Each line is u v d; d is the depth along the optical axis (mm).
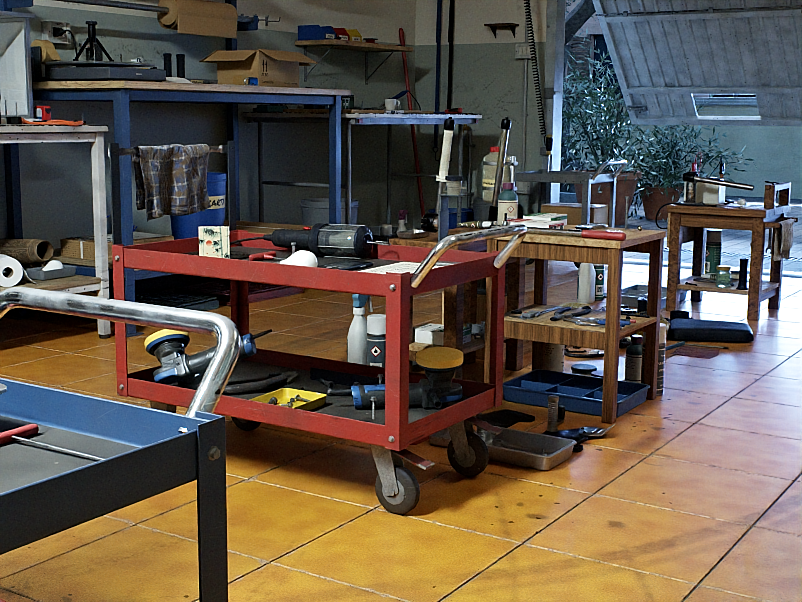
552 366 3386
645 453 2677
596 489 2415
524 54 6236
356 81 6184
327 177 6046
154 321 1059
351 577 1944
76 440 1010
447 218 3163
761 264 4417
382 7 6326
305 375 2726
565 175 5800
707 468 2567
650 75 6845
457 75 6525
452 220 6332
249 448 2688
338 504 2307
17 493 774
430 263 2096
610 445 2739
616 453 2675
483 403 2435
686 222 4555
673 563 2018
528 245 2994
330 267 2398
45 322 4271
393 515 2247
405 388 2149
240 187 5457
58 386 3284
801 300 4951
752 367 3611
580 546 2094
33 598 1851
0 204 4296
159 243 2617
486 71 6420
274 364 2841
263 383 2545
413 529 2172
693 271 4879
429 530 2168
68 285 3814
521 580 1938
